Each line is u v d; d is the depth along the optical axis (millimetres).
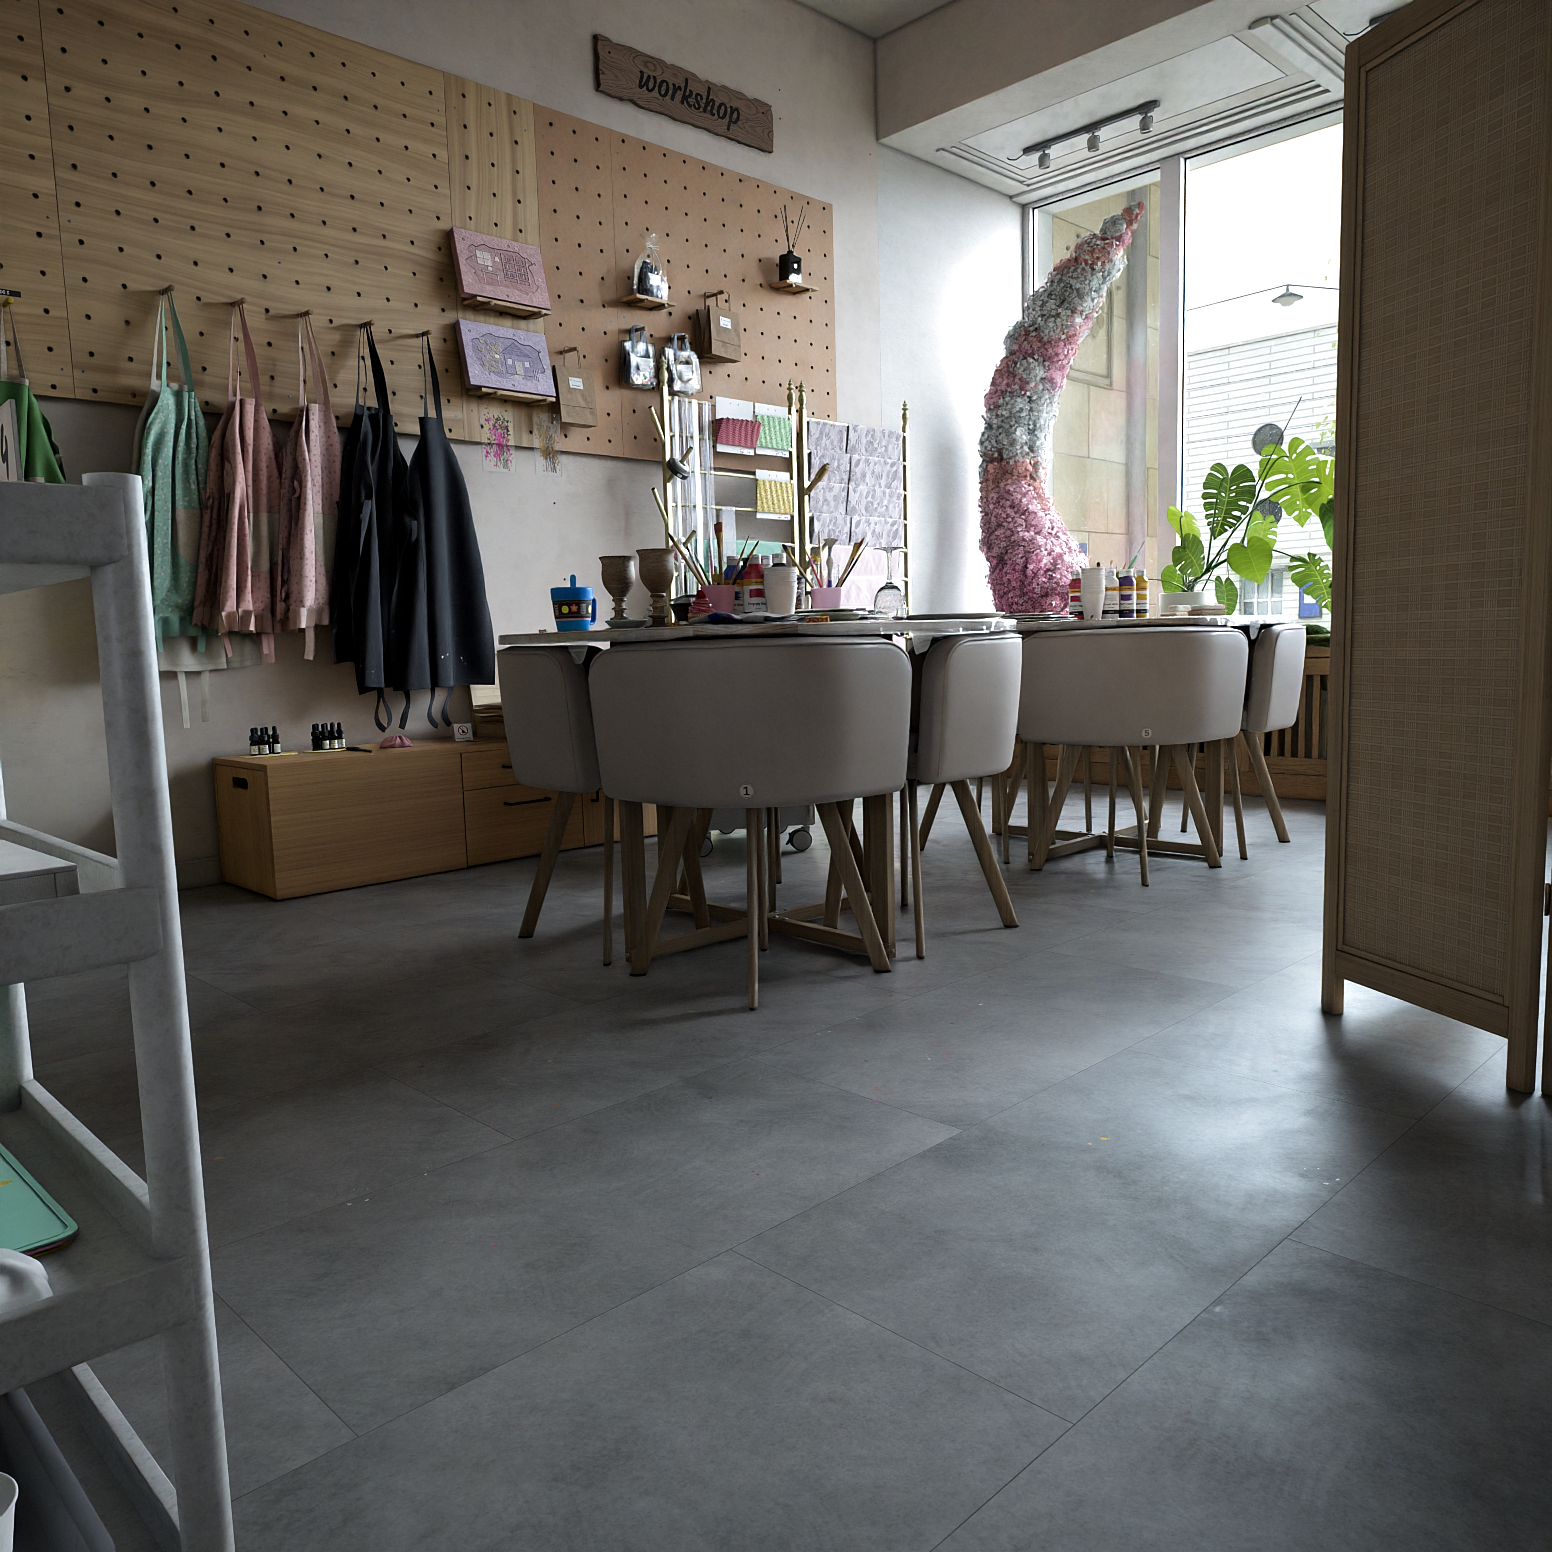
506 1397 1153
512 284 4294
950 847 4069
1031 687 3479
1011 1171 1605
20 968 632
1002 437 6074
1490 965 1868
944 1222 1471
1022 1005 2319
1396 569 2006
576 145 4529
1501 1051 1996
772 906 3098
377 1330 1273
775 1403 1131
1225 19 4690
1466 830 1898
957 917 3057
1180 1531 956
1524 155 1730
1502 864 1836
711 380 5068
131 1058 2165
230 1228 1510
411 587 4078
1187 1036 2115
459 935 3023
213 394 3676
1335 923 2185
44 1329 650
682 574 4787
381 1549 962
